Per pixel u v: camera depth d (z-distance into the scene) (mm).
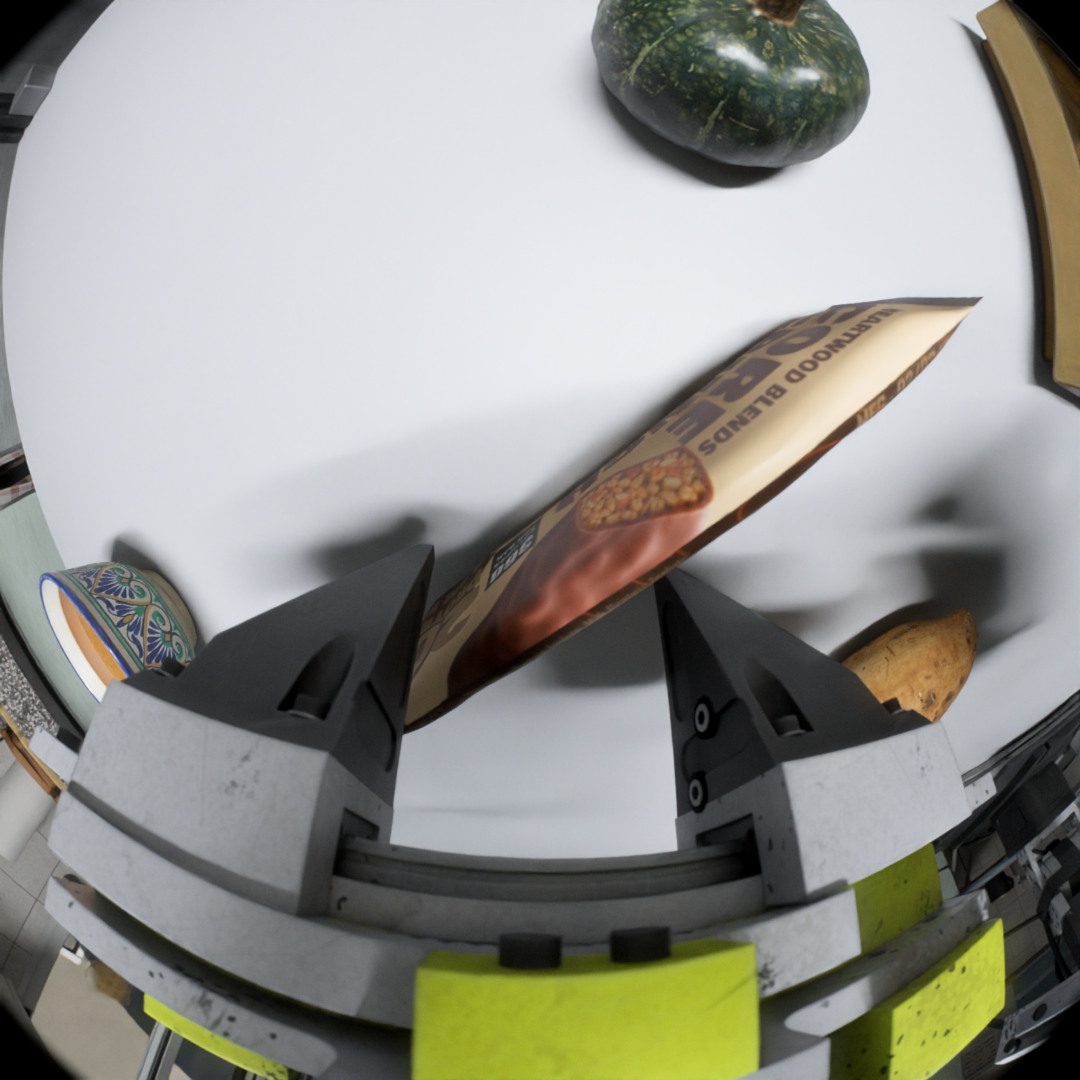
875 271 83
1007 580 119
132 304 104
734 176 79
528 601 80
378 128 79
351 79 68
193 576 163
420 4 52
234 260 99
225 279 102
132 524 156
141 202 82
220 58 50
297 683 52
